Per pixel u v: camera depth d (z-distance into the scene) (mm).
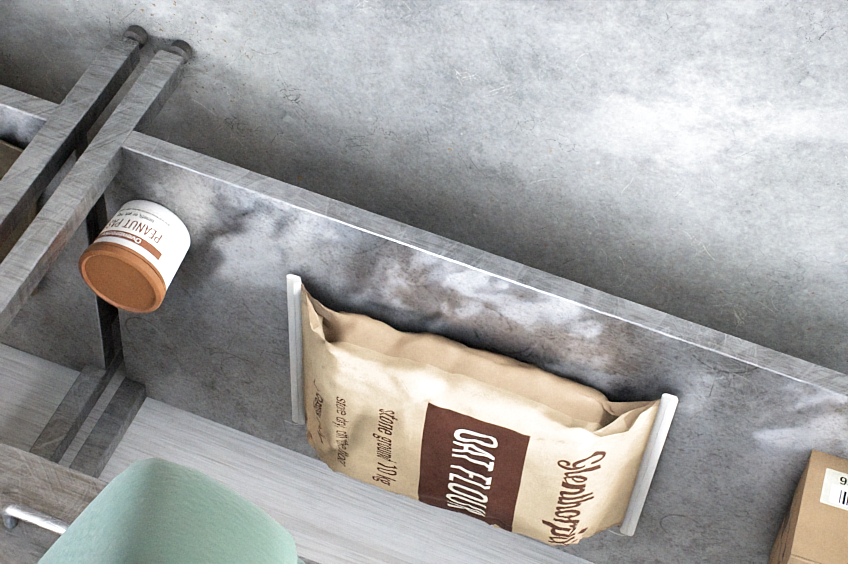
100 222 2474
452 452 1943
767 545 2073
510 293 1854
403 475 2043
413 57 1924
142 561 55
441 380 1896
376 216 1880
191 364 2268
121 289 1966
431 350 1930
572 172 1978
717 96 1790
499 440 1895
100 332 2294
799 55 1702
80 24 2112
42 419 2402
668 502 2082
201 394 2327
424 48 1904
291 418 2283
